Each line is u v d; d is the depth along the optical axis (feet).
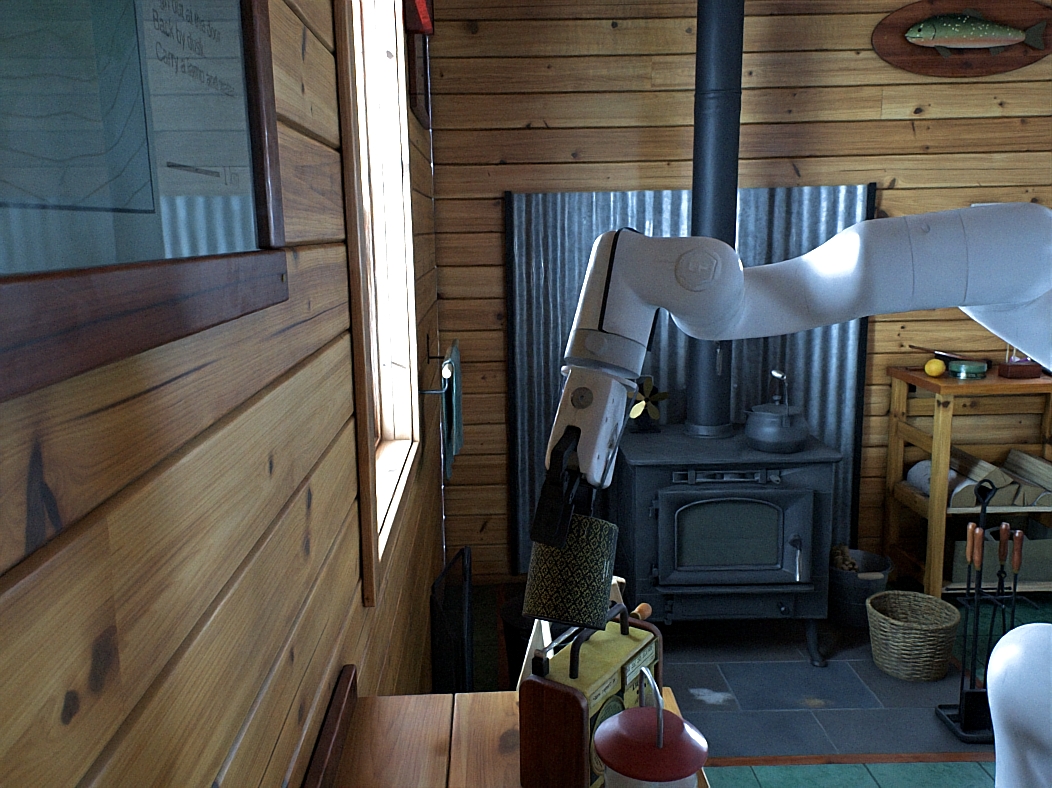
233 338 2.378
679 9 11.056
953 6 11.091
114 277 1.473
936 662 9.511
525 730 3.241
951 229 2.462
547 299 11.490
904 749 8.367
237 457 2.398
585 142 11.285
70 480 1.461
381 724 3.770
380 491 6.040
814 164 11.421
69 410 1.462
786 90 11.257
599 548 2.598
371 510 4.507
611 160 11.333
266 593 2.681
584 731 3.100
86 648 1.511
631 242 2.720
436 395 11.001
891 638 9.562
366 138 7.042
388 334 7.346
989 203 11.472
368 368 4.468
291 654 3.001
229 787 2.301
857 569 10.667
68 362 1.308
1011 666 2.387
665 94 11.218
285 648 2.924
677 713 3.814
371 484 4.498
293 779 3.005
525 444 11.836
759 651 10.245
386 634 5.570
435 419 10.712
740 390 11.794
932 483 10.877
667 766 2.461
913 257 2.470
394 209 7.177
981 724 8.599
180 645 2.000
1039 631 2.411
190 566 2.024
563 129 11.253
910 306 2.555
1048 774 2.340
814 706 9.087
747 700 9.216
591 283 2.753
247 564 2.496
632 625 3.635
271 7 2.928
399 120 7.088
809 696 9.288
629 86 11.189
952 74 11.226
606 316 2.692
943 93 11.324
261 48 2.482
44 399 1.383
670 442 10.081
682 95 11.227
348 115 4.176
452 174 11.302
